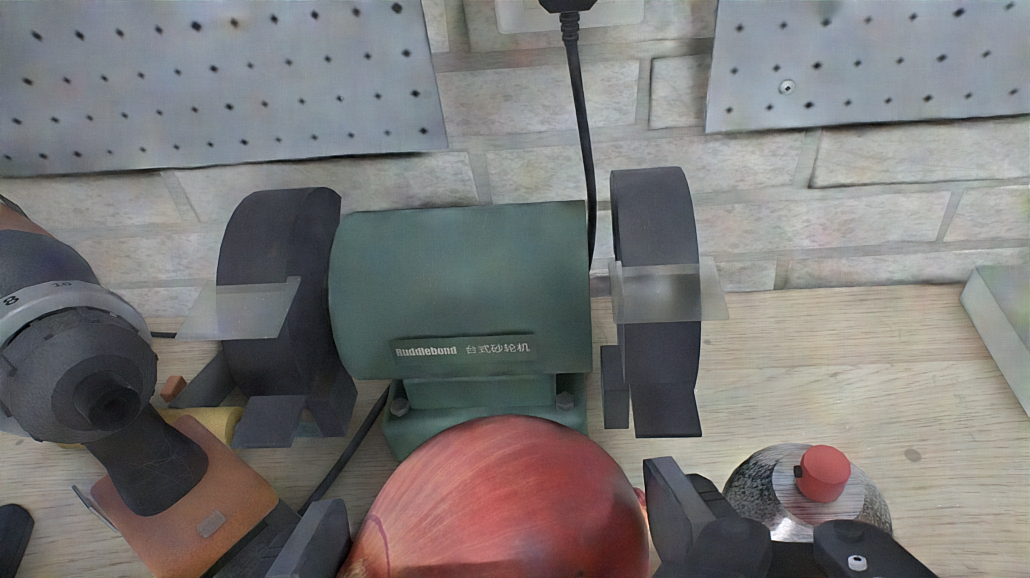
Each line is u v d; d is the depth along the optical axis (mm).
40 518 461
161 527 340
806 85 432
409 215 402
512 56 451
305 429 471
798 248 556
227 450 375
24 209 551
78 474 485
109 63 434
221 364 515
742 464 275
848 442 450
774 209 529
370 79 437
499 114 478
